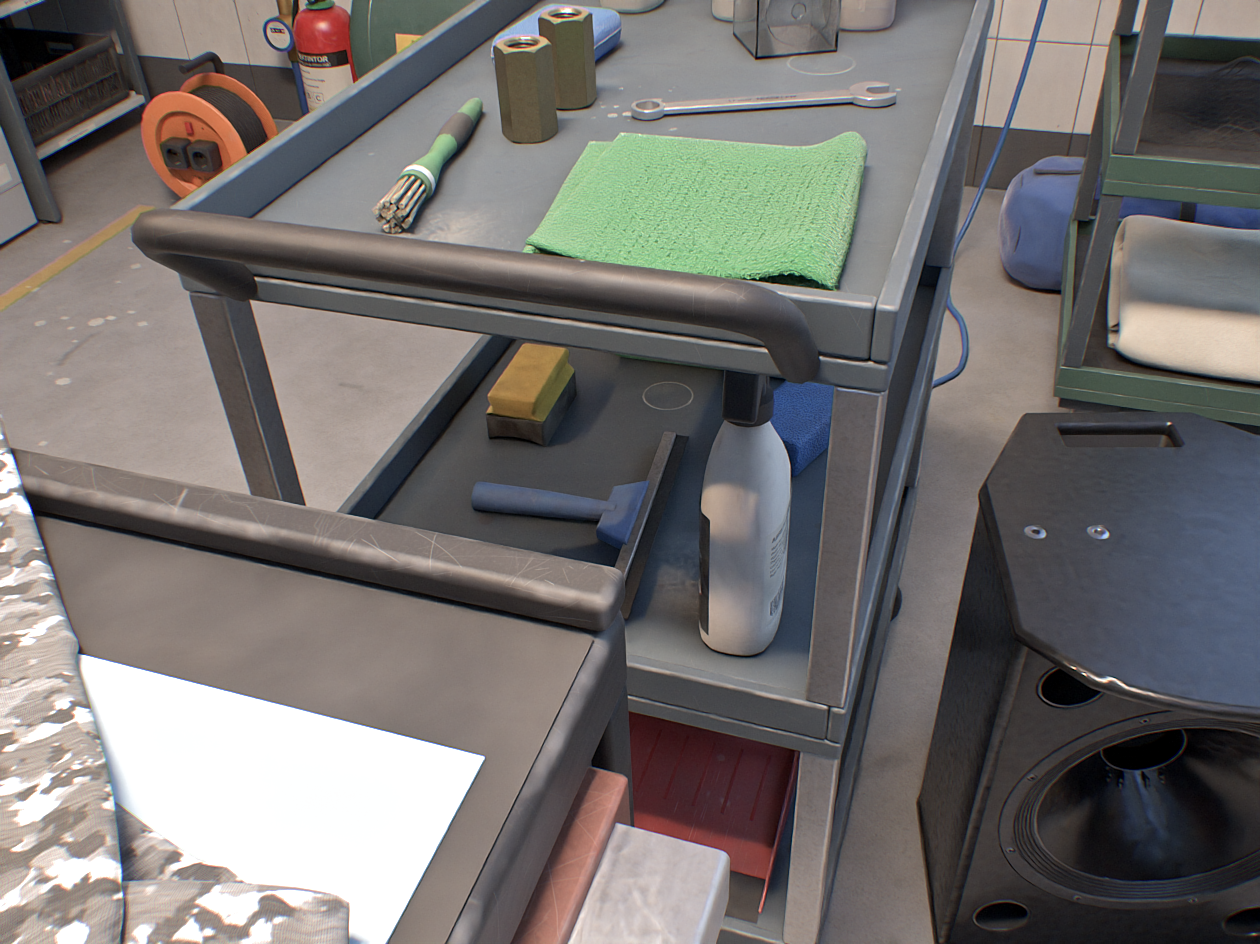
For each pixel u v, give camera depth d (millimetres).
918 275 710
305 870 235
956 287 2387
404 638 287
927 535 1775
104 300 2465
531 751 258
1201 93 1757
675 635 905
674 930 266
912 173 812
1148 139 1619
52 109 2960
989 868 1140
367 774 253
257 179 787
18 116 2605
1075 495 1056
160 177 2985
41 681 269
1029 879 1147
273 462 833
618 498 1014
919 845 1343
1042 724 1002
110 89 3127
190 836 242
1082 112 2592
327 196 814
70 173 3026
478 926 229
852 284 687
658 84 973
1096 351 1804
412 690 274
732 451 783
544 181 822
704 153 817
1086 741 1012
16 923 205
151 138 2656
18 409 2140
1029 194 2242
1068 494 1058
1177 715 985
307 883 232
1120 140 1492
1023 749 1024
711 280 531
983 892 1167
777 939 1005
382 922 225
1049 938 1215
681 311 534
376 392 2145
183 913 205
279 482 845
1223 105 1676
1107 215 1555
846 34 1063
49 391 2185
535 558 292
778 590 863
